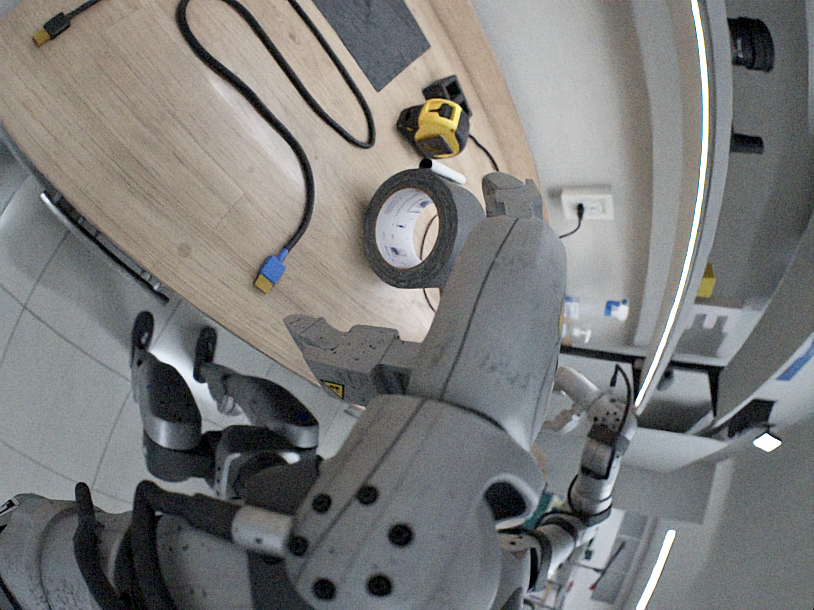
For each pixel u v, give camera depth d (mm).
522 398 75
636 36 288
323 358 120
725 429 888
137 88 132
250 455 365
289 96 231
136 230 156
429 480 56
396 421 69
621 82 371
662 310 638
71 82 90
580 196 589
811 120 150
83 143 113
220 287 211
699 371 802
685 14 148
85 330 620
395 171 350
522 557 257
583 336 1118
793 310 314
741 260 477
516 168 609
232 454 347
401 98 344
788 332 329
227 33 170
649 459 1618
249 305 232
